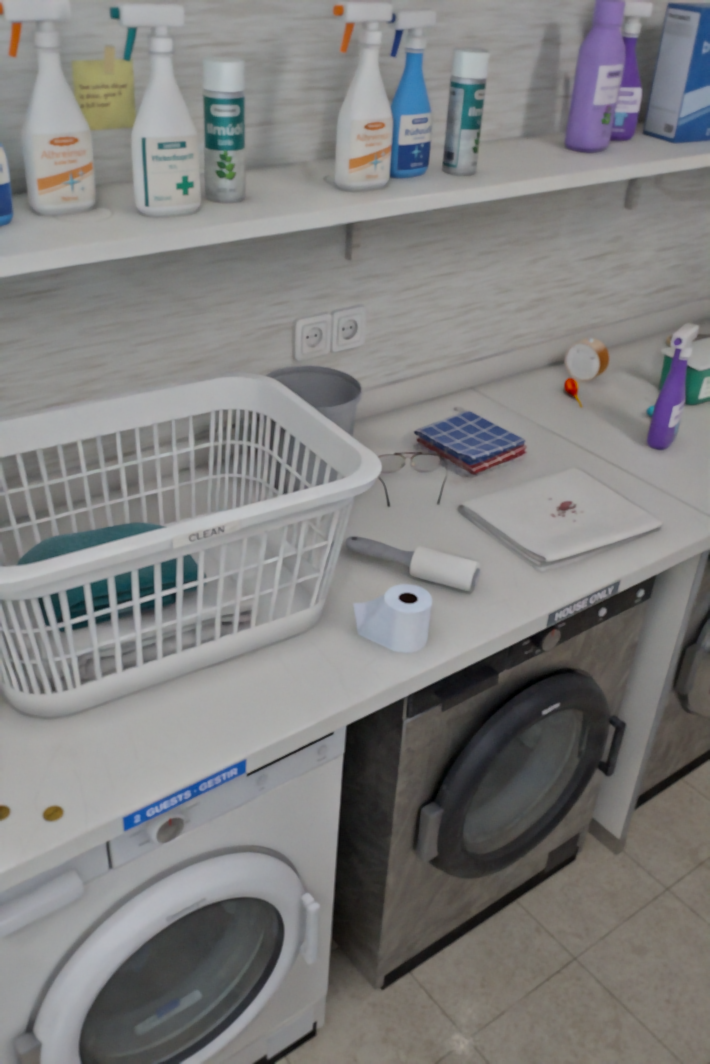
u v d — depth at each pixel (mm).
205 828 1412
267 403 1590
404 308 2055
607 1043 1934
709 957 2104
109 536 1455
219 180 1476
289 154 1727
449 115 1682
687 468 1997
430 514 1796
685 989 2039
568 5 1951
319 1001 1859
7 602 1163
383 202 1554
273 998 1747
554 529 1752
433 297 2091
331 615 1533
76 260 1296
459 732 1715
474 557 1688
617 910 2190
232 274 1769
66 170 1372
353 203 1532
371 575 1627
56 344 1627
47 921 1301
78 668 1276
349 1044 1904
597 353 2277
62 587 1179
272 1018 1777
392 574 1633
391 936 1911
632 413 2198
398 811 1713
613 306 2476
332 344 1969
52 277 1572
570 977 2048
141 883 1382
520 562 1683
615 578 1658
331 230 1854
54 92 1324
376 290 1987
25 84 1418
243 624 1494
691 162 1968
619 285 2452
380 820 1758
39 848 1140
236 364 1863
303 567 1576
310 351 1942
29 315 1577
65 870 1271
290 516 1322
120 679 1329
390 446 2006
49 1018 1349
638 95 2003
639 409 2217
